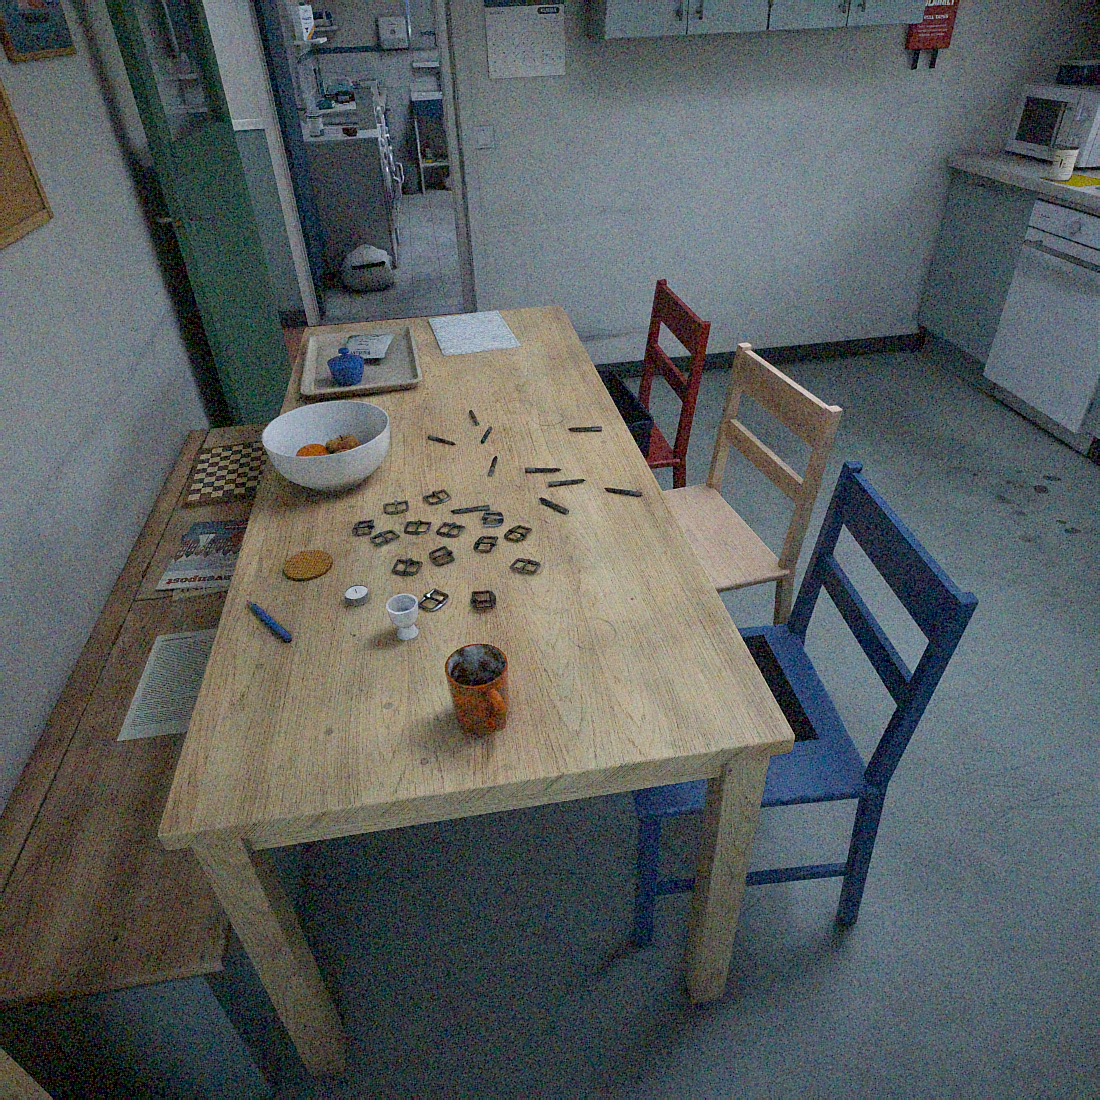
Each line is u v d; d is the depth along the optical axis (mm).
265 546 1402
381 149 5162
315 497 1537
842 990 1452
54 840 1262
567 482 1537
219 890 1022
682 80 3115
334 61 7369
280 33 4505
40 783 1357
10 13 1640
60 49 1859
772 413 1780
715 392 3645
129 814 1297
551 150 3185
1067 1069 1334
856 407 3460
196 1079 1263
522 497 1508
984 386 3543
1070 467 2969
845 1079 1334
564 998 1459
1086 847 1672
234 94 3915
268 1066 1325
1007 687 2059
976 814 1748
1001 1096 1305
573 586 1274
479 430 1751
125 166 2223
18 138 1603
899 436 3223
